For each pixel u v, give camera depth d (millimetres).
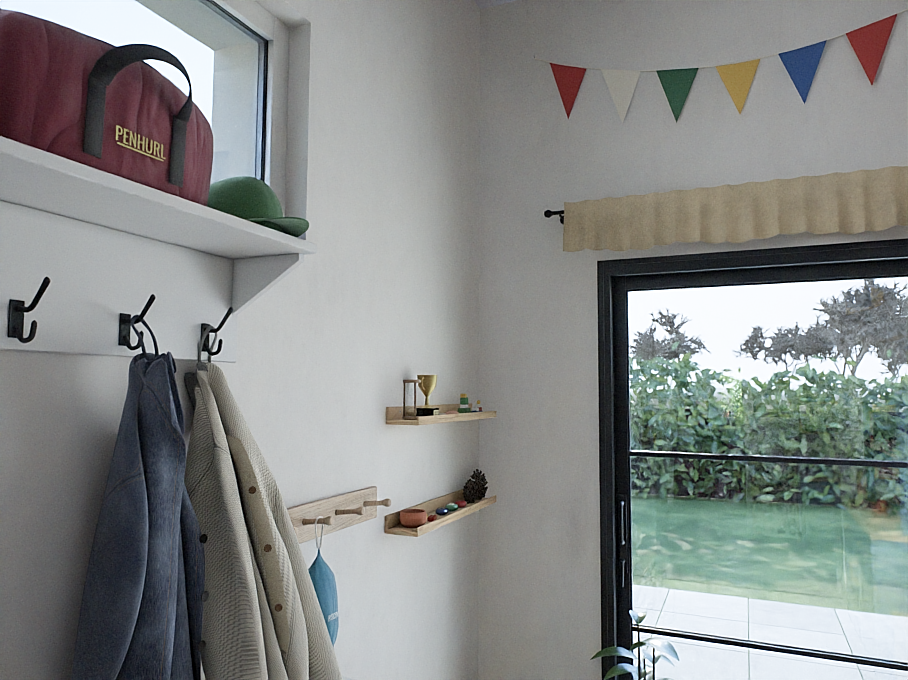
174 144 1024
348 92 1885
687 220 2387
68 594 1073
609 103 2620
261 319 1520
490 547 2685
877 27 2252
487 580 2680
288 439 1599
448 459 2453
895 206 2109
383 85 2073
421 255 2289
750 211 2283
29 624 1014
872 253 2214
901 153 2212
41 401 1040
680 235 2371
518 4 2807
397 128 2151
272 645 1158
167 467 1098
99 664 992
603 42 2647
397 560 2078
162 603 1043
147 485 1069
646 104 2561
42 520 1037
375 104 2024
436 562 2337
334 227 1803
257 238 1213
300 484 1637
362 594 1886
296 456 1626
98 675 990
